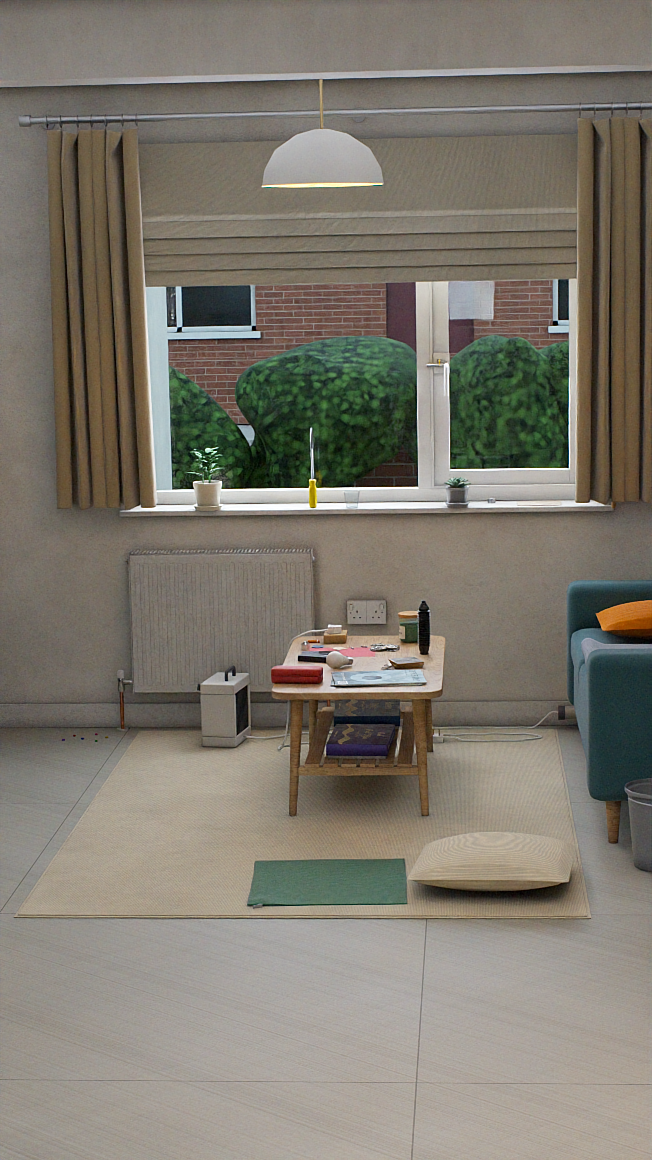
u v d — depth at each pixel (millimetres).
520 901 5953
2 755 7848
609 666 6395
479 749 7759
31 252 8013
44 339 8062
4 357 8083
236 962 5515
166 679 8142
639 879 6164
